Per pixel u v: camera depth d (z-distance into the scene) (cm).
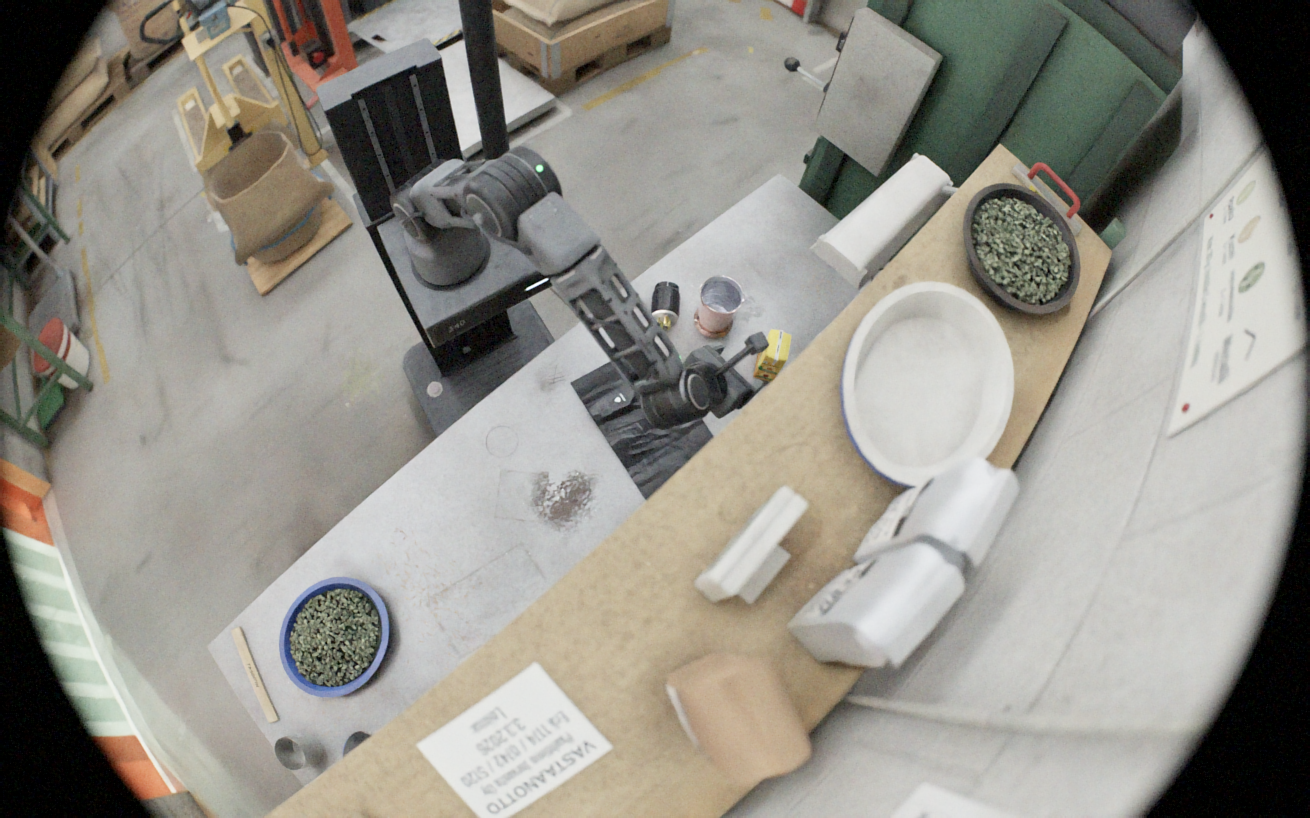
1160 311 49.6
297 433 191.8
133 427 184.0
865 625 37.3
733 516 55.9
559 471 107.4
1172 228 58.8
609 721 47.5
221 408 192.3
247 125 227.2
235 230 175.3
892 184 83.6
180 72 282.3
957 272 70.0
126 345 198.4
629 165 249.2
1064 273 68.3
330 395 198.7
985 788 24.1
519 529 102.6
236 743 141.8
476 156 247.1
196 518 174.0
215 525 174.2
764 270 127.8
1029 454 64.7
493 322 171.7
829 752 46.2
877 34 96.5
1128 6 56.3
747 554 46.3
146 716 136.4
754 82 280.6
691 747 46.8
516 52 256.8
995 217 70.3
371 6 293.9
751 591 52.8
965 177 109.1
